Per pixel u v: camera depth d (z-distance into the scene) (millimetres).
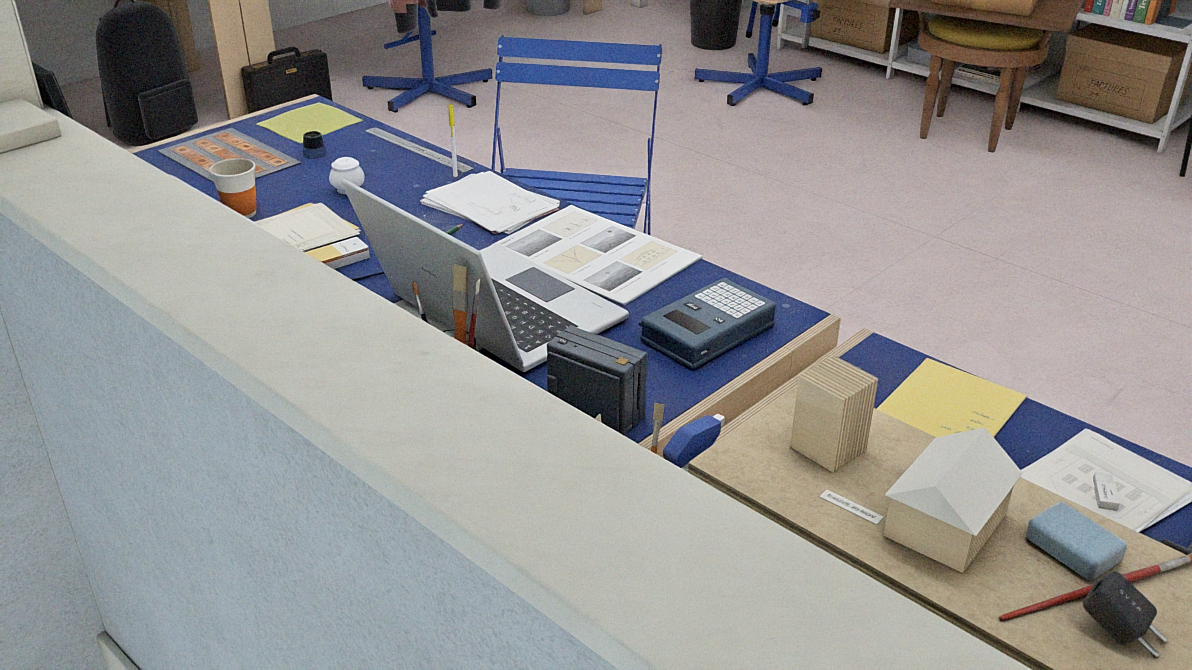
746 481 996
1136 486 1397
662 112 4532
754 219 3724
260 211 2056
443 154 2277
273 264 1329
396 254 1666
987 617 860
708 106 4588
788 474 1004
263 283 1291
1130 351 3055
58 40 4703
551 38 5330
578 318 1707
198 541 1563
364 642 1275
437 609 1105
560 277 1813
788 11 5648
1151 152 4199
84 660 2203
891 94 4708
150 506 1660
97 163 1575
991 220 3720
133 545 1815
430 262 1586
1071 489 1392
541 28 5461
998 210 3784
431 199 2083
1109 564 894
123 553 1880
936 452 941
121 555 1894
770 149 4217
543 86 4782
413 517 1002
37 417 1927
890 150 4210
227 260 1337
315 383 1122
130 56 4051
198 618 1716
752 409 1544
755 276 3400
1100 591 831
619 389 1450
